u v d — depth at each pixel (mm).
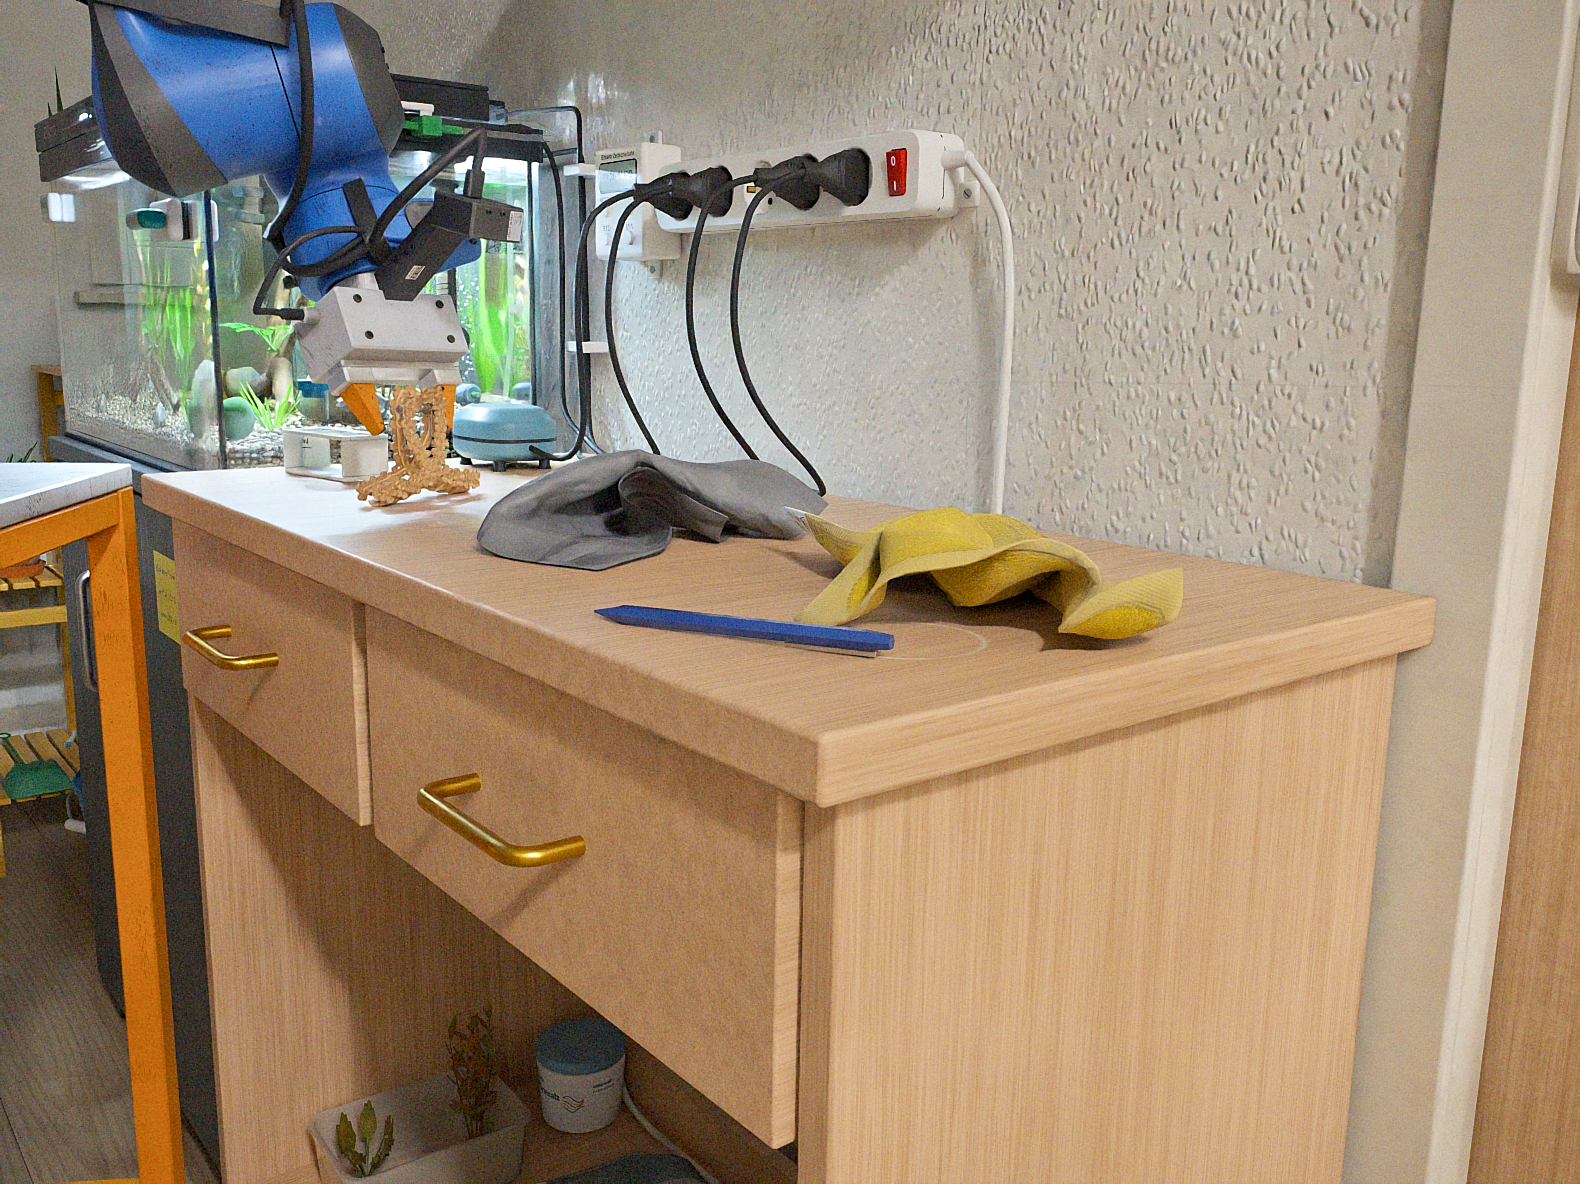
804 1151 485
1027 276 865
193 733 1094
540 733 596
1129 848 559
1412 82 662
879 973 476
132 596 979
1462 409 648
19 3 2286
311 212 921
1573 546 664
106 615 972
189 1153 1446
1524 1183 716
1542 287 619
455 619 624
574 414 1336
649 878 535
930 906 487
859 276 990
